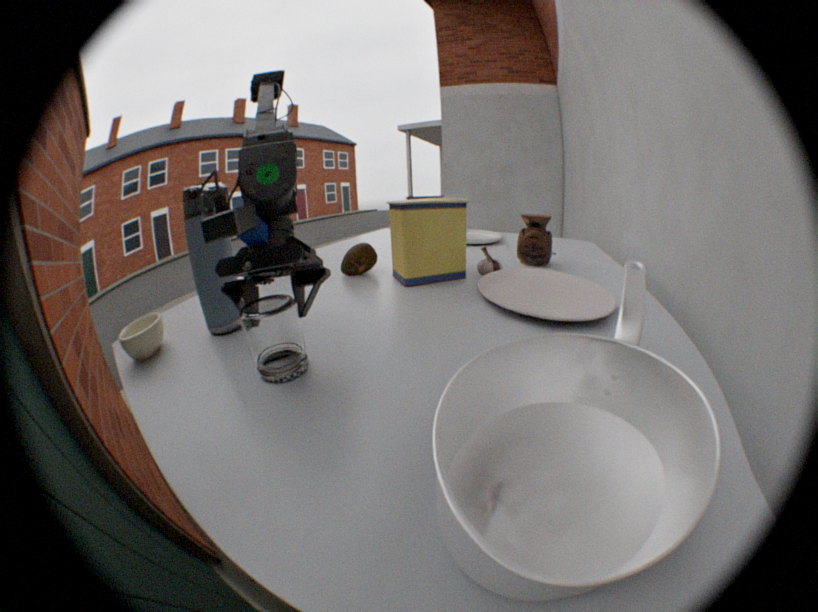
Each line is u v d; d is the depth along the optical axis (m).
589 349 0.202
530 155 3.219
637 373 0.175
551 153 3.077
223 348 0.346
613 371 0.193
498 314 0.428
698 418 0.098
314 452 0.195
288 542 0.115
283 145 0.225
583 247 0.986
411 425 0.226
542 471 0.162
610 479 0.137
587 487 0.138
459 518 0.081
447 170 3.805
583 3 0.309
